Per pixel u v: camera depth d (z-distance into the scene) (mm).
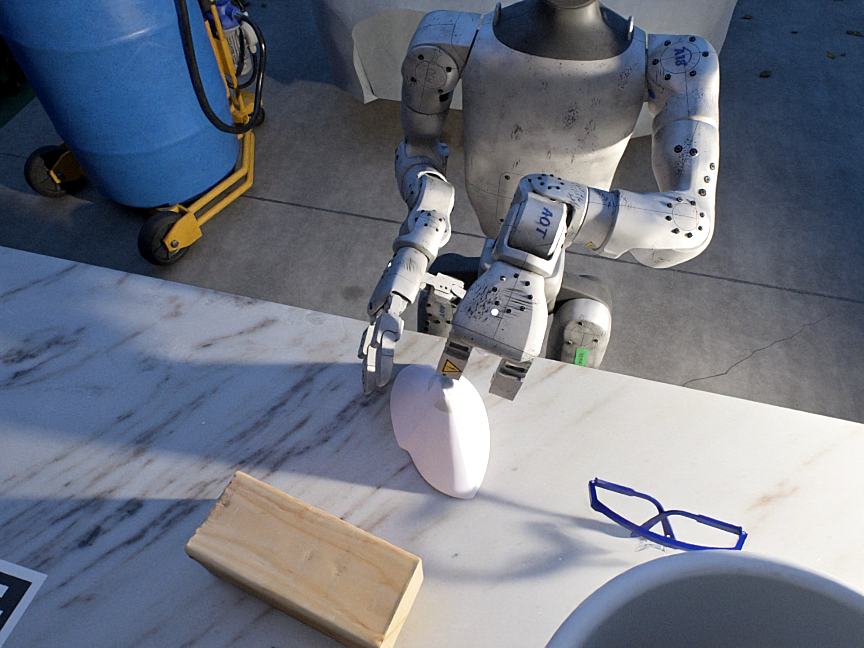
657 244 595
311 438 732
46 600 625
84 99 1661
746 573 378
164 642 602
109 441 730
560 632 357
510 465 711
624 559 648
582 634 355
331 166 2279
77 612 618
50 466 712
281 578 552
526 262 554
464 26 695
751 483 698
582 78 661
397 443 728
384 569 556
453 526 669
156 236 1868
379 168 2272
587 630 357
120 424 744
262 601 624
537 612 617
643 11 1710
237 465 712
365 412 753
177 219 1901
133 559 649
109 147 1785
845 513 678
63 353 806
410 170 816
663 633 469
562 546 656
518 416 749
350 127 2422
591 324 973
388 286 684
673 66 648
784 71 2650
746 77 2624
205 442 729
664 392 769
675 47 653
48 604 623
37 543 659
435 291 736
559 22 652
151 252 1874
